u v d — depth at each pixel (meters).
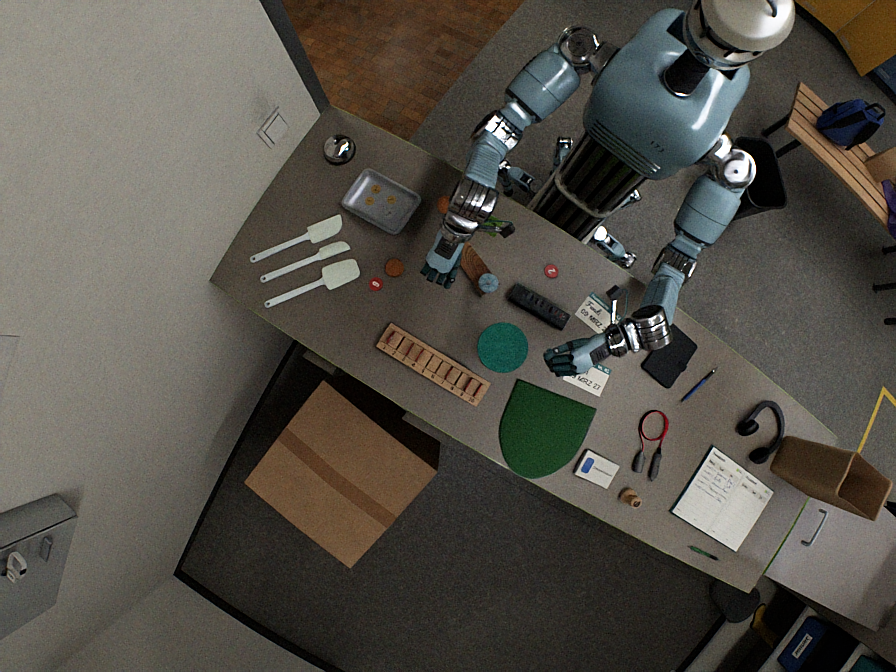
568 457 0.954
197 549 1.845
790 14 0.351
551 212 1.413
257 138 0.809
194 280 0.901
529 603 1.866
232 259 0.957
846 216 1.930
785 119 1.723
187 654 1.379
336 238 0.962
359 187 0.956
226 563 1.847
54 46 0.304
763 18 0.365
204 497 1.726
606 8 1.927
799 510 0.969
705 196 0.779
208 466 1.598
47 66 0.312
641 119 0.737
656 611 1.874
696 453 0.966
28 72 0.295
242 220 0.951
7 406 0.498
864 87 1.958
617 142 0.853
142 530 1.234
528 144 1.903
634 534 0.961
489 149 0.785
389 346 0.936
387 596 1.857
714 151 0.717
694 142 0.704
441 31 1.908
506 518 1.872
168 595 1.624
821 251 1.922
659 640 1.871
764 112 1.932
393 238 0.964
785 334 1.909
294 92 0.816
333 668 1.821
